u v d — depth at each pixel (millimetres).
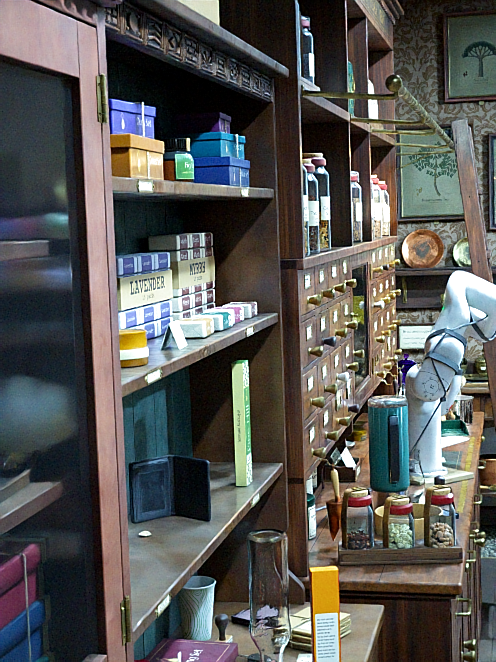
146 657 2037
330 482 3426
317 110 2834
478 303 3403
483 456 6135
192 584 2337
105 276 1194
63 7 1092
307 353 2584
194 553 1814
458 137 4466
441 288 6224
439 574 2523
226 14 2455
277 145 2458
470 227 4489
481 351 6243
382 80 4459
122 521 1234
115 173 1606
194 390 2487
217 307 2249
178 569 1734
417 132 3664
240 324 2188
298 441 2511
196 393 2486
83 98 1140
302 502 2522
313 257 2595
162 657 2034
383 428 2983
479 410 5846
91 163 1159
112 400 1209
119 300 1835
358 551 2606
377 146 4468
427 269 6173
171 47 1692
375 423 2994
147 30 1568
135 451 2123
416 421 3383
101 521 1173
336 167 3246
